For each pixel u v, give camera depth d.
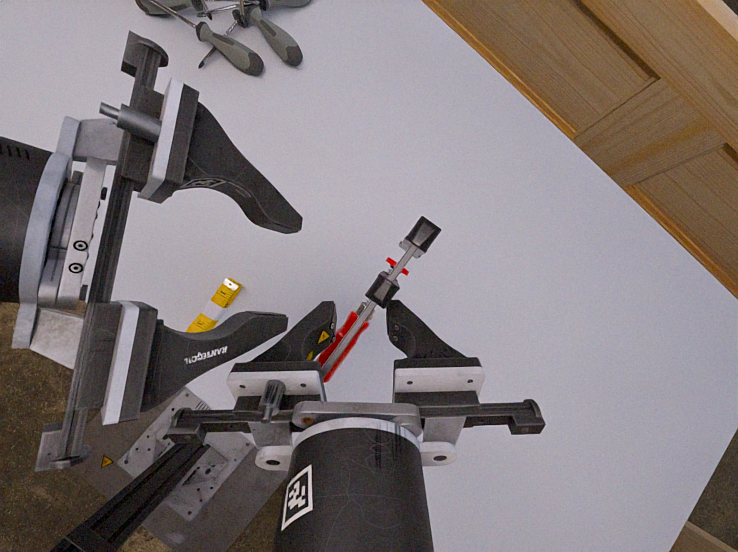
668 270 0.527
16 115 0.408
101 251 0.113
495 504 0.447
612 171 0.811
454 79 0.505
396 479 0.098
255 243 0.435
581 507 0.464
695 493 0.493
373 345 0.444
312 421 0.121
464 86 0.506
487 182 0.495
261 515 1.119
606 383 0.490
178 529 0.669
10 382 1.050
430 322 0.459
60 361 0.106
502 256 0.486
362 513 0.086
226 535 0.681
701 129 0.611
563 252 0.502
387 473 0.098
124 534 0.412
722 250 0.788
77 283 0.097
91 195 0.097
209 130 0.132
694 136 0.628
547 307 0.488
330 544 0.081
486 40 0.781
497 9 0.707
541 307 0.487
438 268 0.469
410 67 0.496
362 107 0.477
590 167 0.525
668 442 0.495
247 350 0.149
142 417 0.681
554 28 0.660
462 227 0.481
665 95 0.608
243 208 0.164
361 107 0.477
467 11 0.756
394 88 0.488
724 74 0.528
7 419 1.038
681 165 0.700
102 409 0.110
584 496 0.467
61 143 0.103
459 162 0.491
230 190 0.153
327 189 0.457
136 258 0.412
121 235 0.117
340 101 0.473
